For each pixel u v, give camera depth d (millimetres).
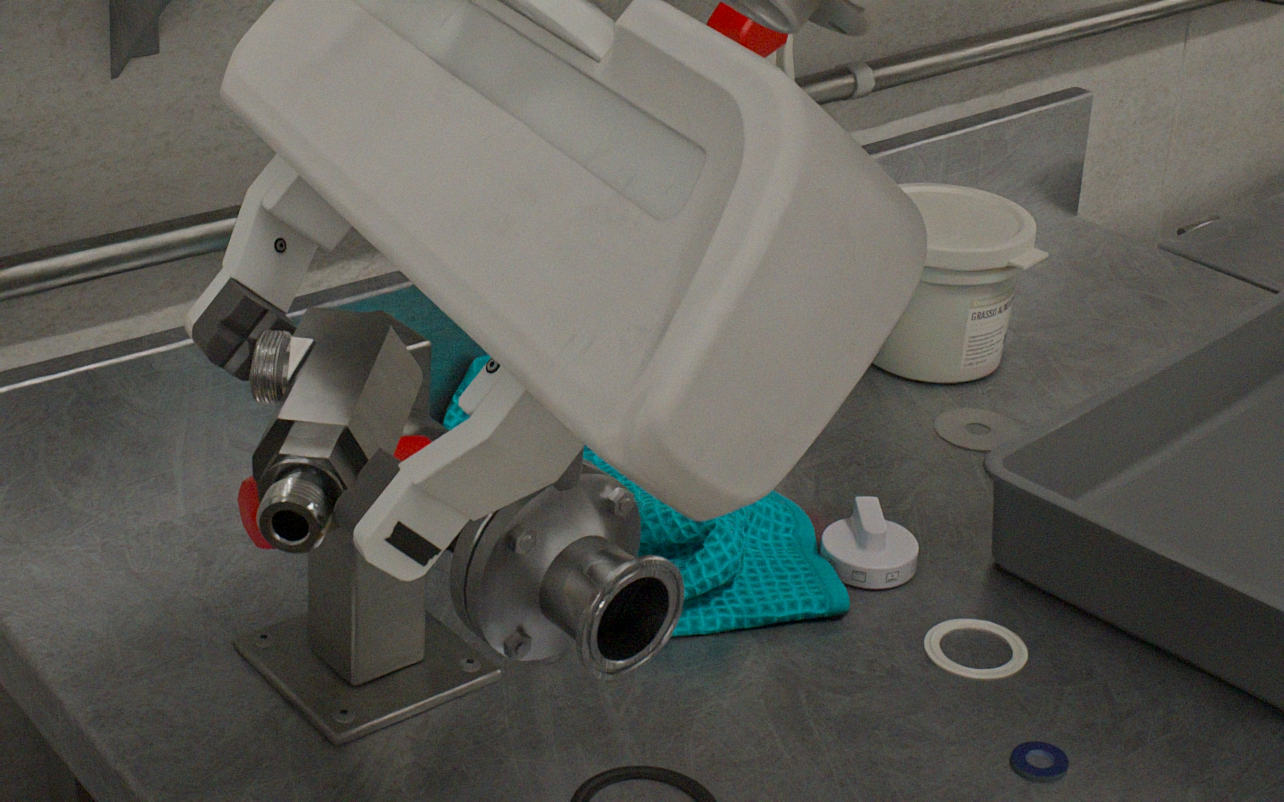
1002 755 793
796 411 332
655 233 341
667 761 786
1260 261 1357
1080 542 892
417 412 789
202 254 977
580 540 696
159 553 924
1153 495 1007
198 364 943
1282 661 813
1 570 898
